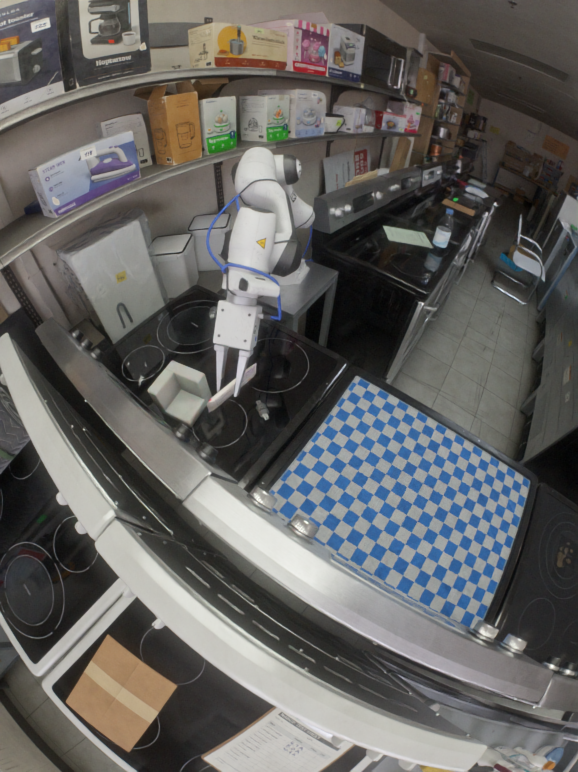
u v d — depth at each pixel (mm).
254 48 652
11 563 536
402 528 677
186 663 474
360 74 1095
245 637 326
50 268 979
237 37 569
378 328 1565
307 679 285
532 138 4654
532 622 484
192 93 659
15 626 429
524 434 1723
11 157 547
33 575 534
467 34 1119
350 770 297
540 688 214
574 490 1202
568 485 1222
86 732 290
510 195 6460
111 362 962
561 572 552
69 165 546
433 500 716
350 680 372
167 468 493
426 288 1253
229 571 881
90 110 665
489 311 2656
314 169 2034
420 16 1064
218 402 646
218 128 851
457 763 156
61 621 479
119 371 939
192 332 1046
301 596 364
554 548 600
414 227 1668
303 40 719
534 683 225
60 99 368
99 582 562
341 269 1449
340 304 1623
